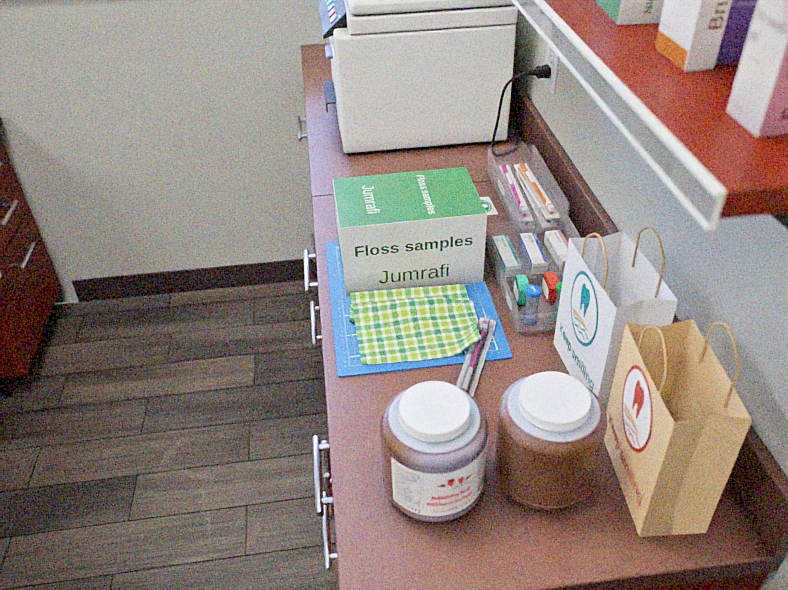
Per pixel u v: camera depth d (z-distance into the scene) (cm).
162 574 182.3
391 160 161.8
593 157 130.5
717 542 85.8
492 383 106.9
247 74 225.6
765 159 55.6
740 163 55.2
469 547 85.9
